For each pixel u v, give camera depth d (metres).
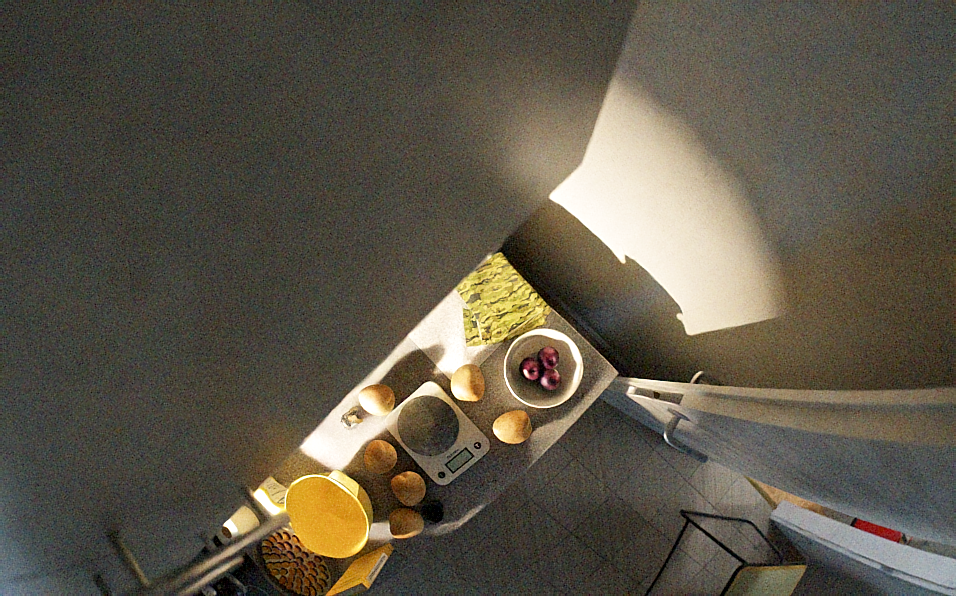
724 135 0.362
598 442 1.564
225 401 0.113
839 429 0.186
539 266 1.533
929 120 0.091
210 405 0.105
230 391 0.112
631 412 1.278
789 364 0.545
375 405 0.732
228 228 0.067
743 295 0.558
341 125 0.073
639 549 1.407
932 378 0.187
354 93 0.068
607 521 1.465
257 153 0.060
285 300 0.106
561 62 0.124
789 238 0.376
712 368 0.879
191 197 0.053
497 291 0.817
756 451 0.472
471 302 0.819
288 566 0.662
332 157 0.079
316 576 0.662
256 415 0.145
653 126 0.459
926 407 0.090
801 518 1.104
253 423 0.148
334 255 0.111
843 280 0.318
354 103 0.071
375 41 0.061
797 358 0.511
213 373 0.096
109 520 0.071
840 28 0.130
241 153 0.056
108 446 0.061
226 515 0.216
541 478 1.545
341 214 0.099
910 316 0.215
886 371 0.290
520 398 0.712
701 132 0.392
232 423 0.129
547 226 1.115
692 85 0.344
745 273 0.515
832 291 0.348
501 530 1.495
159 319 0.063
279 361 0.130
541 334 0.760
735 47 0.253
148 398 0.072
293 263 0.096
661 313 0.919
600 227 0.847
